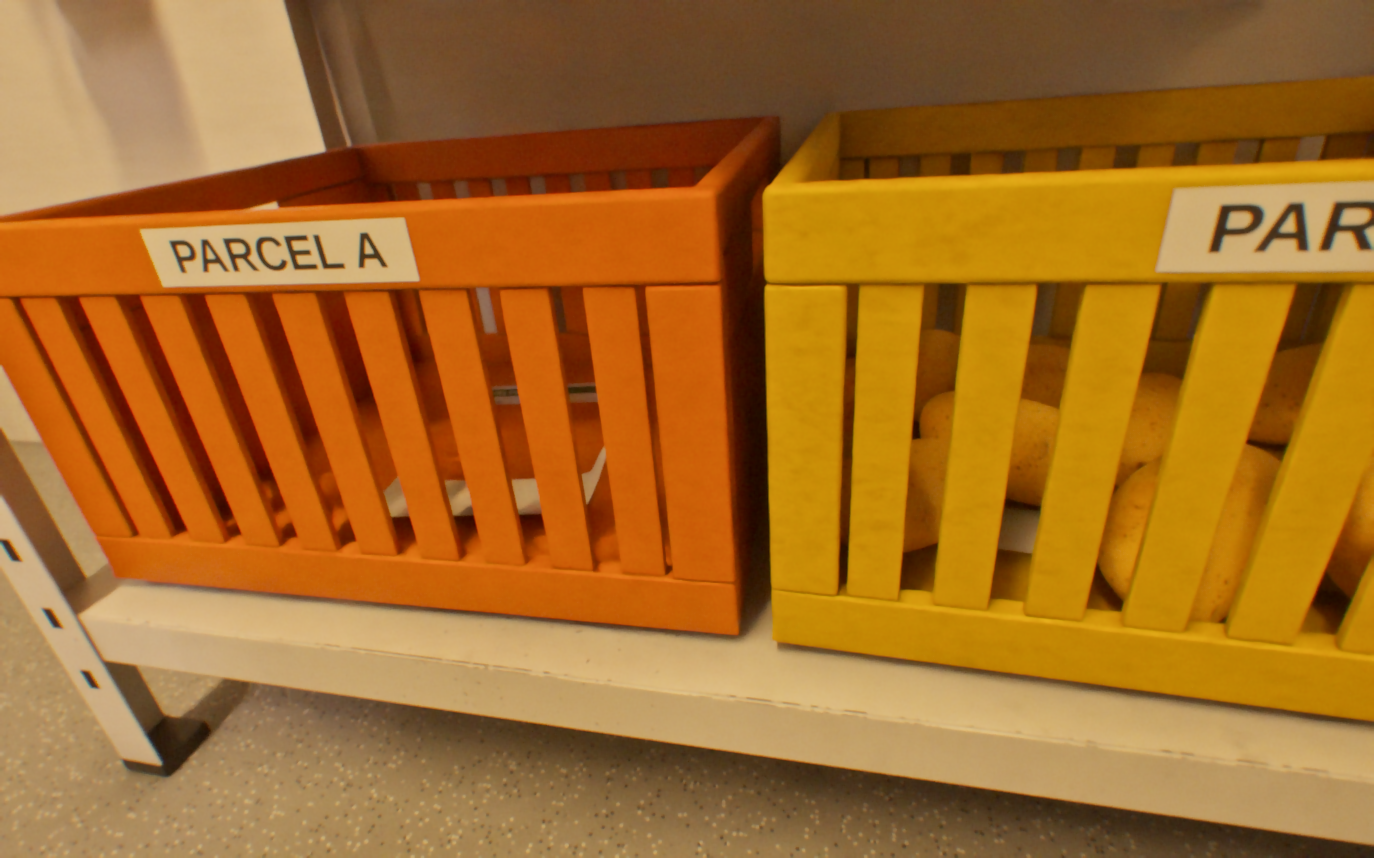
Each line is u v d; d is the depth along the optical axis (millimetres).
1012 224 227
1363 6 475
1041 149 500
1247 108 458
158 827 435
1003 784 303
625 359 288
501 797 434
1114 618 289
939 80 550
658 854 395
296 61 660
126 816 443
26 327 348
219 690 532
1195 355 233
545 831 412
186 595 416
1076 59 524
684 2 565
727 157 329
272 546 385
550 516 334
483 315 738
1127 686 295
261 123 696
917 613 306
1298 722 284
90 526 407
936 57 544
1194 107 465
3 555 393
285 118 688
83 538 741
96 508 398
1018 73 536
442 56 628
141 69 699
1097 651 291
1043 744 288
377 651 362
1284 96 451
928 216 233
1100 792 293
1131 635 284
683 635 355
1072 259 227
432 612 385
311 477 356
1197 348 232
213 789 456
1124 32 511
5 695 546
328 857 409
